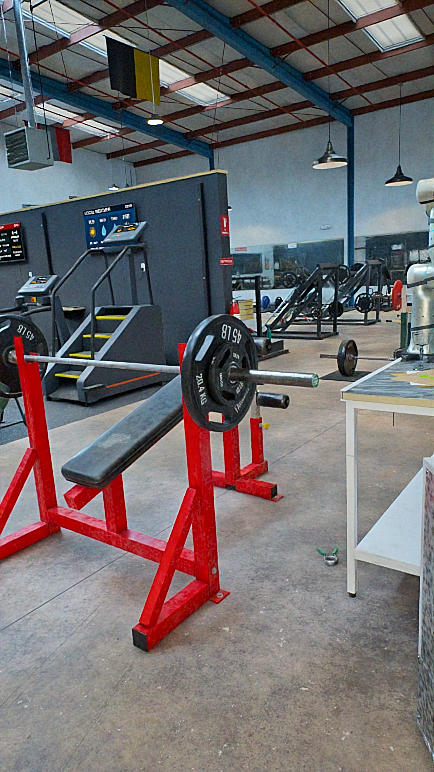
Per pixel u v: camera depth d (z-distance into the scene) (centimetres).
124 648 203.4
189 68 1314.2
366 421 473.0
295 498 324.9
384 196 1591.4
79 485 244.4
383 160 1571.8
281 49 1211.5
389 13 1066.4
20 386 292.7
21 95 1482.4
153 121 1046.2
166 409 274.6
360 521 291.2
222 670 189.1
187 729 165.8
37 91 1352.6
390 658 190.0
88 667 194.7
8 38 1172.1
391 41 1197.0
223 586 239.0
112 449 251.0
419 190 249.2
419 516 244.3
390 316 1348.5
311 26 1125.7
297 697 175.4
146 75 1100.2
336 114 1508.8
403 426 452.4
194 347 186.3
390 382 219.0
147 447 257.4
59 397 614.5
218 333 197.6
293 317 1110.7
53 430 506.0
